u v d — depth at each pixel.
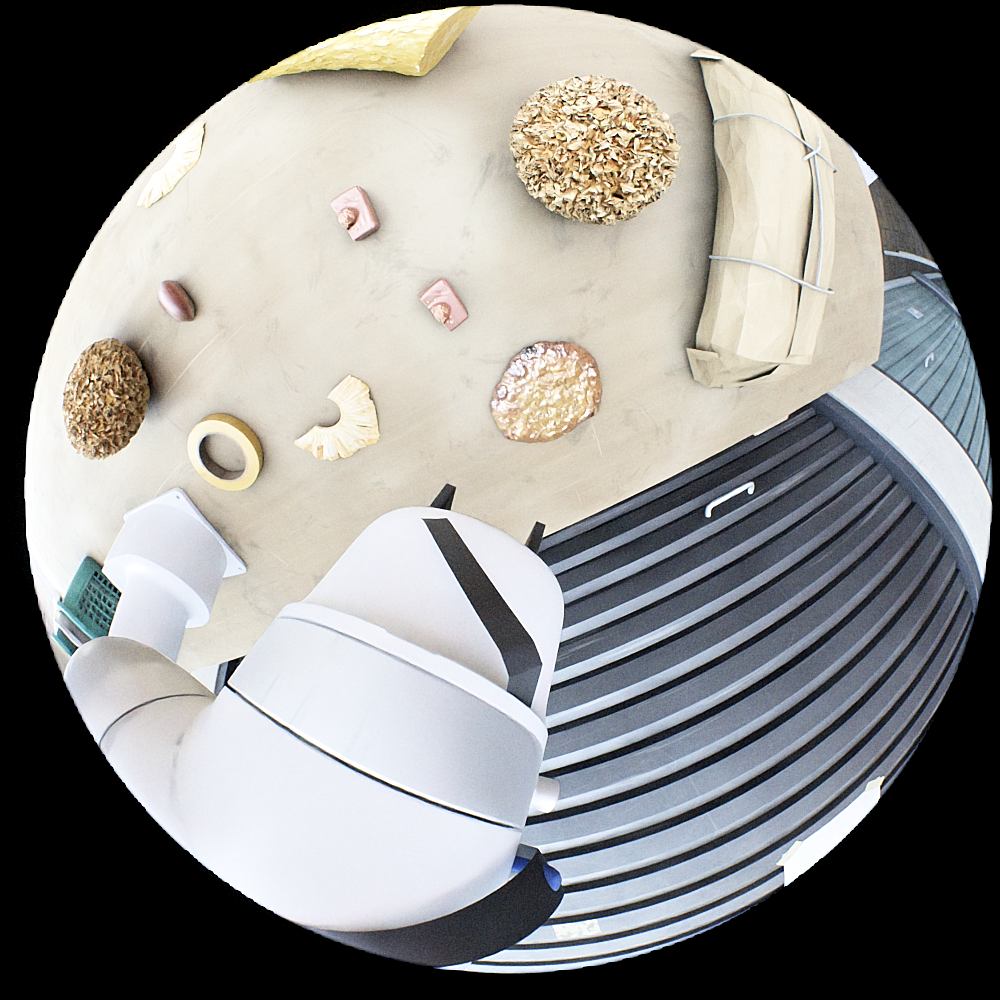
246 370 0.201
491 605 0.069
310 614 0.058
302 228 0.154
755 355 0.201
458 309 0.198
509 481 0.324
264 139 0.099
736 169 0.133
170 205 0.096
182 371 0.182
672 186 0.173
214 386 0.199
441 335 0.224
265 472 0.258
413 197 0.161
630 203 0.133
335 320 0.200
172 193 0.089
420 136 0.134
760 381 0.257
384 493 0.302
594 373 0.255
